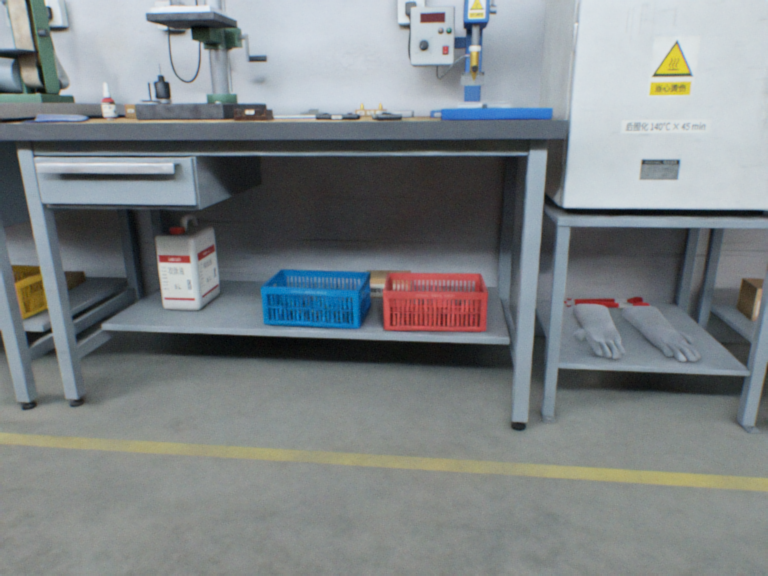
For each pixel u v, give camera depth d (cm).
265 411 166.2
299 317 178.6
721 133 135.6
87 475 138.1
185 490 132.3
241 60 201.0
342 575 107.9
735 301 205.9
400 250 214.6
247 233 219.6
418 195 207.8
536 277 142.0
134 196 146.5
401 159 204.7
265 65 200.5
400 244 214.0
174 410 167.3
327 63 198.0
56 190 148.4
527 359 148.7
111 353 206.6
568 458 142.7
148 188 145.4
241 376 187.9
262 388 179.7
